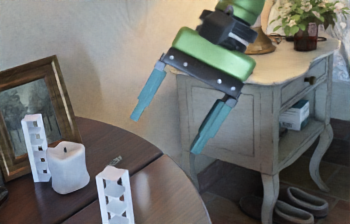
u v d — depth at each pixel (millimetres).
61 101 871
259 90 1294
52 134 866
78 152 730
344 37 1519
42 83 862
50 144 858
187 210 644
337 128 2165
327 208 1563
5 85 822
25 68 838
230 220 1653
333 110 1711
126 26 1379
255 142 1367
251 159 1400
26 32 1134
